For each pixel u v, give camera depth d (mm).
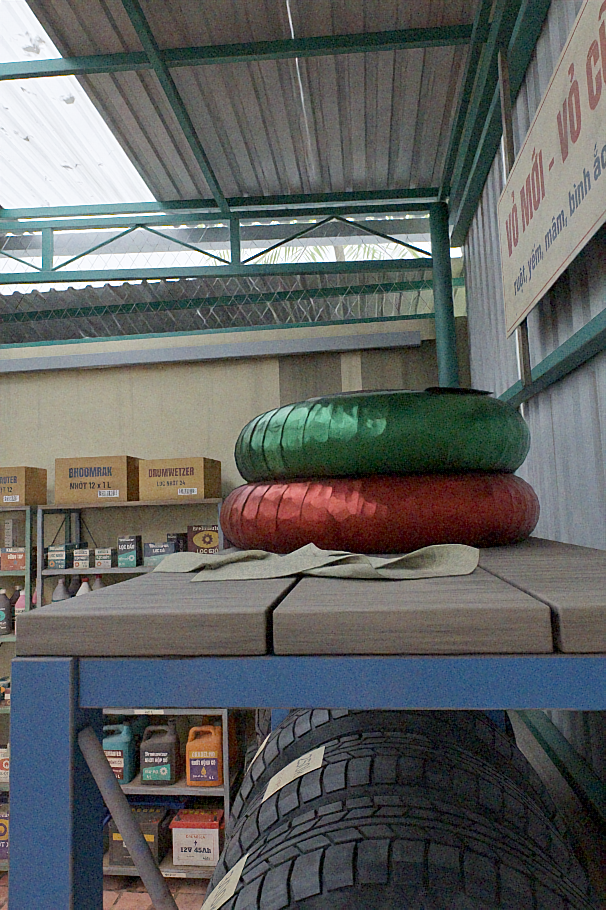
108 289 3746
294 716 1042
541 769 1928
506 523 690
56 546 3027
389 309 4184
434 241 3240
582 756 1742
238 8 2223
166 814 2941
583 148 1263
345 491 665
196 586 442
